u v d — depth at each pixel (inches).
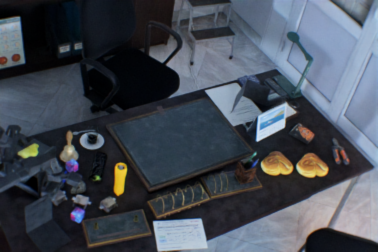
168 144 106.80
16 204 92.55
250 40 190.58
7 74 157.84
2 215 90.61
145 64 140.25
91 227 90.62
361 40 148.23
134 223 92.42
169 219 94.93
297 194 103.29
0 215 90.56
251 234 131.97
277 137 113.65
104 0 128.40
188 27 190.74
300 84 121.54
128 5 134.92
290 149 111.67
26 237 88.33
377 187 149.19
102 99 132.79
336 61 159.16
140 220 93.03
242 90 118.13
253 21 187.81
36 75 161.46
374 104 151.08
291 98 123.03
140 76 137.10
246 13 190.00
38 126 147.03
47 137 104.36
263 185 103.66
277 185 104.18
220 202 99.24
